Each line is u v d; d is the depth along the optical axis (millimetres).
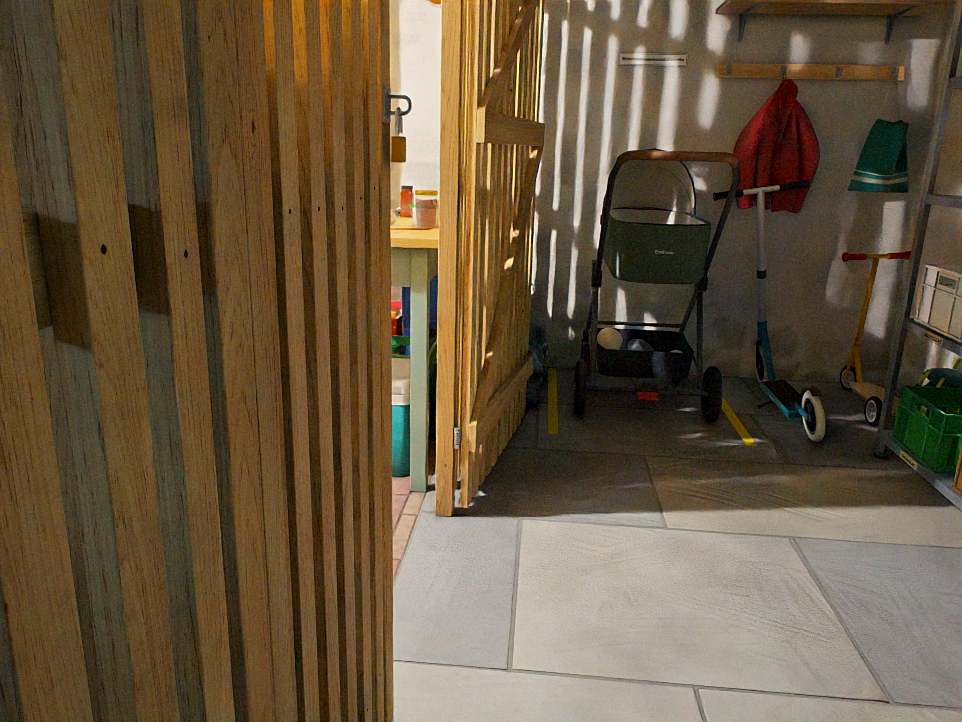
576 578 1895
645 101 3369
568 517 2210
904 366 3424
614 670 1562
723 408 3200
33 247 372
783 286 3544
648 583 1881
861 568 1977
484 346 2208
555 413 3083
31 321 341
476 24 1828
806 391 2852
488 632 1674
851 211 3420
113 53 429
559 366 3744
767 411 3183
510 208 2352
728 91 3333
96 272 388
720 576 1921
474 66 1855
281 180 652
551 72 3377
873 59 3243
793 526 2192
